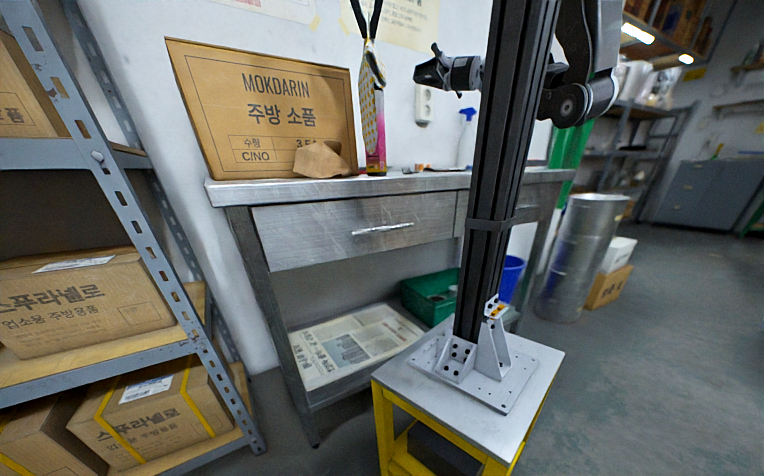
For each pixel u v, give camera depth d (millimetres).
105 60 640
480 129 363
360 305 1420
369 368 961
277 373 1266
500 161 370
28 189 676
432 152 1242
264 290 577
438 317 1143
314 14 814
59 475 656
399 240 693
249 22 750
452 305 1154
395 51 976
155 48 683
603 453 890
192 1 681
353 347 1045
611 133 3455
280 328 638
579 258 1405
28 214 693
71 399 712
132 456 737
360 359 979
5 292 502
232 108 532
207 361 667
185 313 731
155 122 740
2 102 410
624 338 1467
